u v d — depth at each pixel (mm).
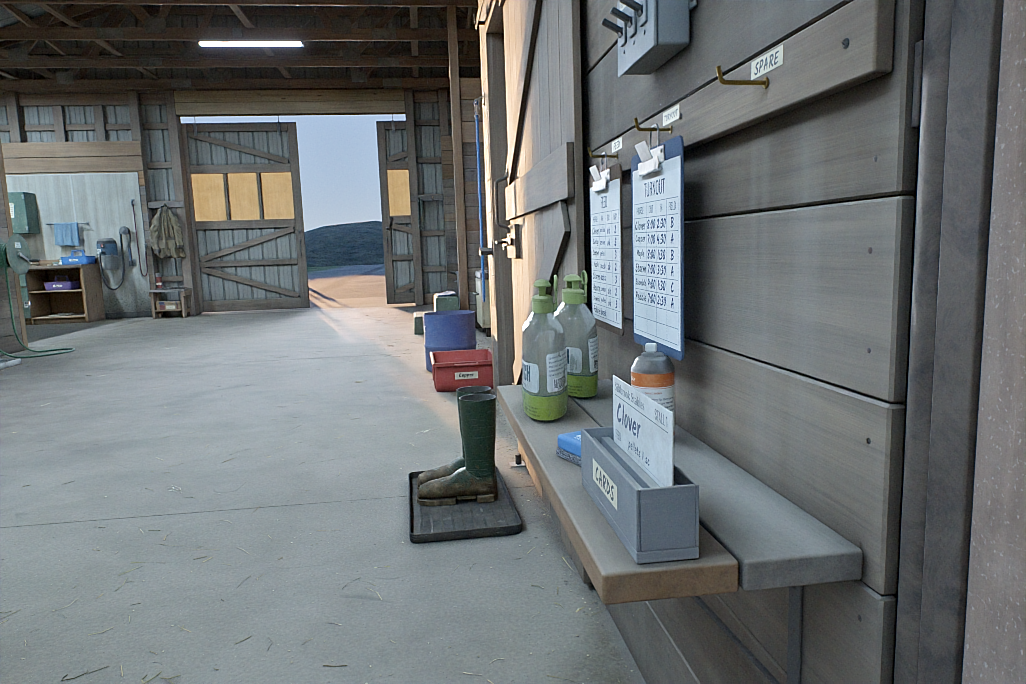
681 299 971
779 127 775
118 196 10734
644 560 641
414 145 11241
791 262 766
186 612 1749
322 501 2505
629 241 1358
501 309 3935
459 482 2406
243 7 10805
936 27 537
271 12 10831
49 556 2115
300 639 1607
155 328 9218
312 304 12737
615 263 1288
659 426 674
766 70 758
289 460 3024
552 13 1786
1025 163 469
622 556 660
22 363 6341
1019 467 487
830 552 653
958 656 554
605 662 1477
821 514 731
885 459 624
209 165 11111
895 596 662
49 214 10643
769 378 828
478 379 4402
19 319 7251
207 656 1552
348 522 2300
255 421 3769
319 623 1674
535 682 1417
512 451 3041
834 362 695
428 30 8566
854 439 668
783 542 677
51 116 10667
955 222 529
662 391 1012
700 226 1010
